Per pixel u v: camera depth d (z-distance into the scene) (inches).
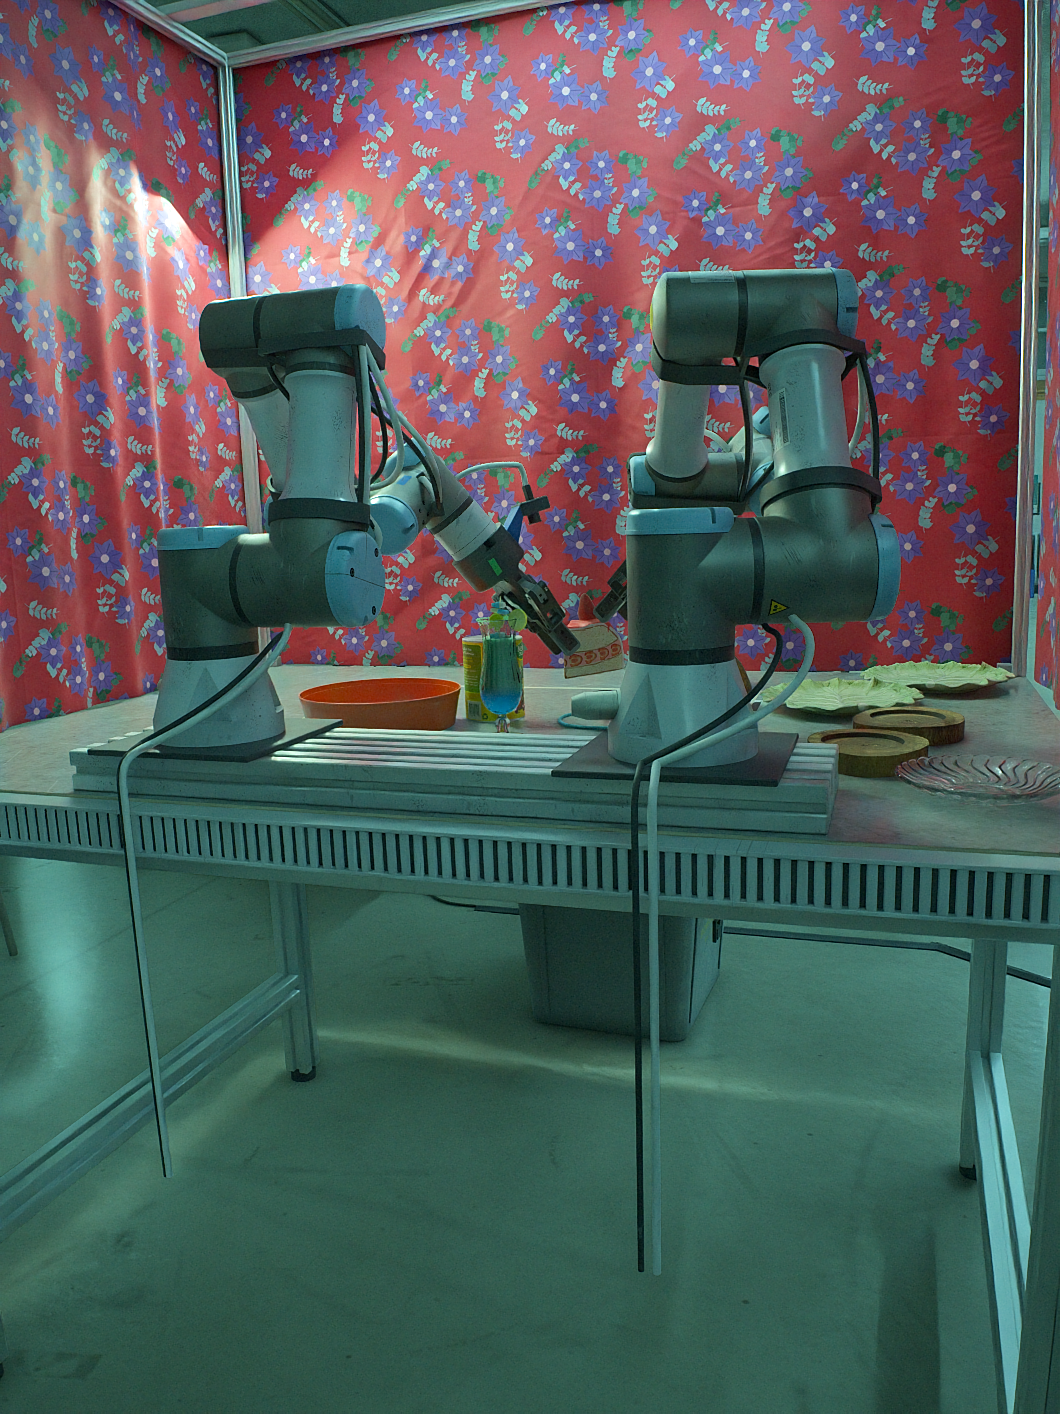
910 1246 59.44
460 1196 65.87
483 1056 83.48
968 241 58.39
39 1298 57.27
